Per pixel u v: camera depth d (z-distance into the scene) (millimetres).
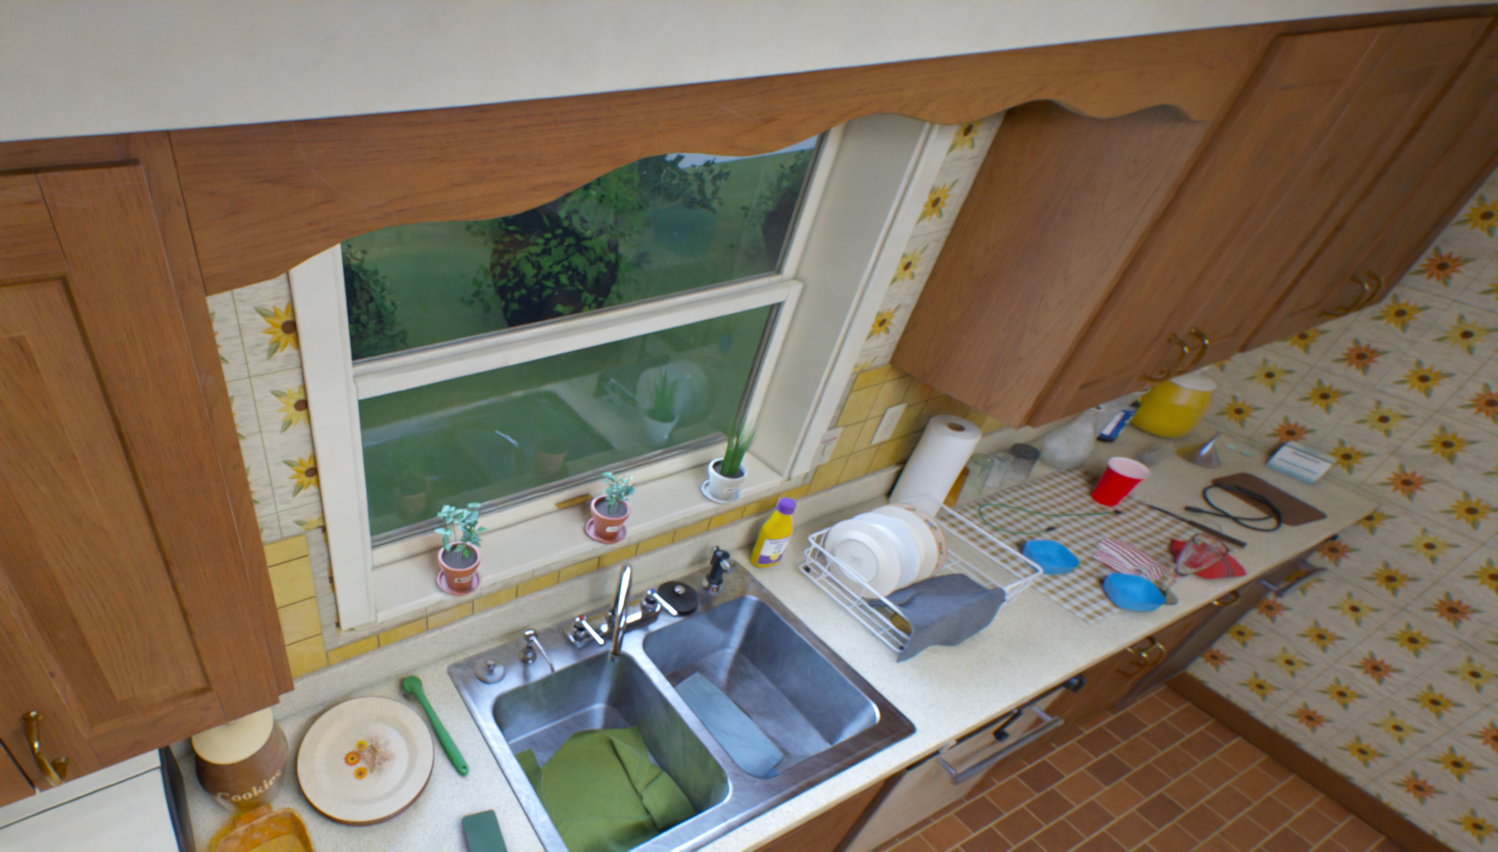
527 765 1643
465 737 1488
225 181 584
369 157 622
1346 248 1681
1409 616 2149
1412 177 1604
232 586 817
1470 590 2032
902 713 1554
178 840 1184
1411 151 1518
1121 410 2281
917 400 1908
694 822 1361
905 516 1746
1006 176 1435
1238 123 1165
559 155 699
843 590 1831
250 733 1263
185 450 690
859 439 1899
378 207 650
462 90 590
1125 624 1766
